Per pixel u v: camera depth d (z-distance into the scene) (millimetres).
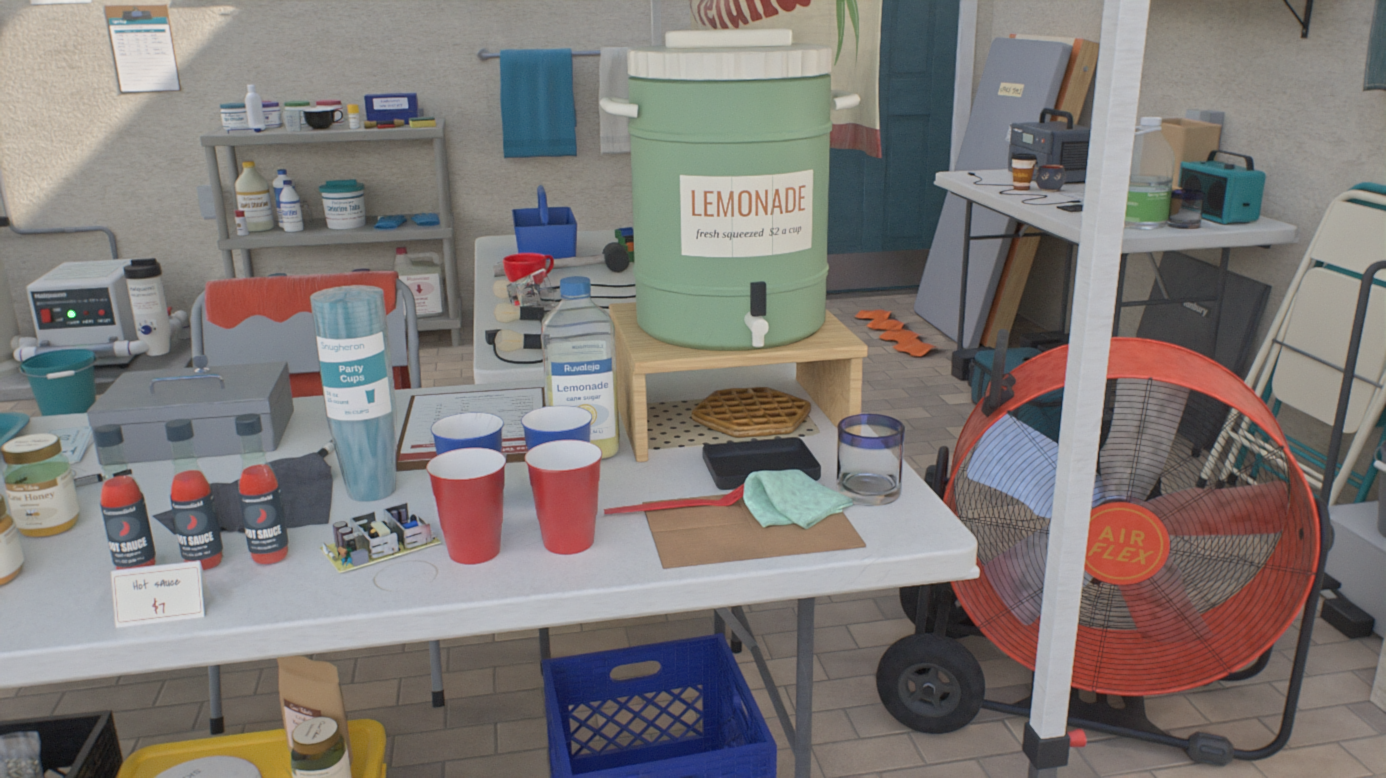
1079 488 1176
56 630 1193
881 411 3832
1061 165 3768
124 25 4328
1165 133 3342
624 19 4684
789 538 1361
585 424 1419
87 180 4493
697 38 1531
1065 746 1286
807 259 1561
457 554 1313
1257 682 2312
